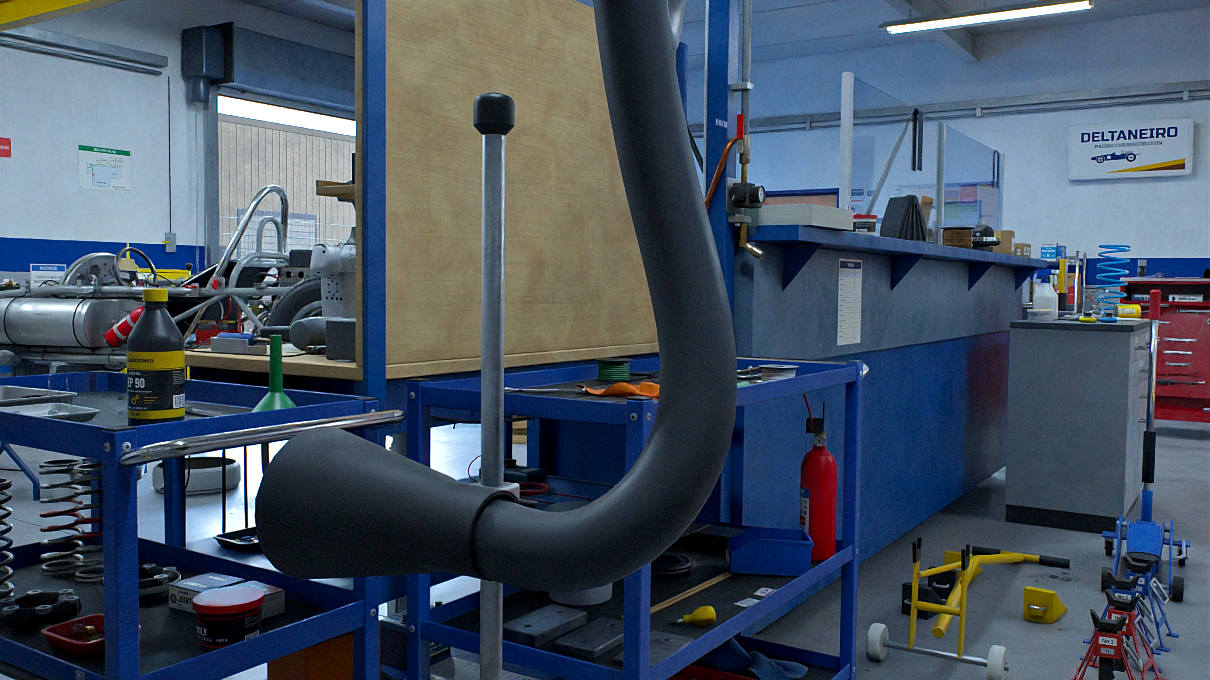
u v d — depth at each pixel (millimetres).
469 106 1909
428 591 1729
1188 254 8853
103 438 1248
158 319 1365
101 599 1709
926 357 4028
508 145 2011
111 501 1243
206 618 1466
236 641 1475
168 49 8301
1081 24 9252
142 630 1561
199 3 8525
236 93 8772
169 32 8303
